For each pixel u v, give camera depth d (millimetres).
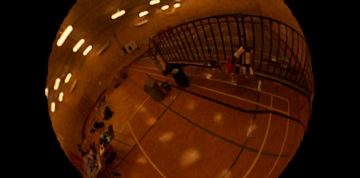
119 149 1817
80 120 4983
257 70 1006
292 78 464
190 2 10618
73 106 4250
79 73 5079
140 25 10172
